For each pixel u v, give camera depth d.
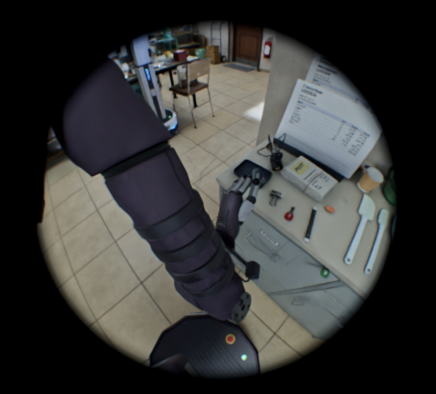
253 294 1.095
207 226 0.166
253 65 3.930
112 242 1.335
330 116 0.435
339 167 0.481
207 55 3.993
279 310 1.027
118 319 1.004
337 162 0.479
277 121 0.765
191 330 0.787
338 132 0.440
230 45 3.795
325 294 0.466
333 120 0.434
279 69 0.593
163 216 0.136
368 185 0.428
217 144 2.023
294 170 0.469
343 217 0.410
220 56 3.989
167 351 0.725
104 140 0.096
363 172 0.502
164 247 0.152
